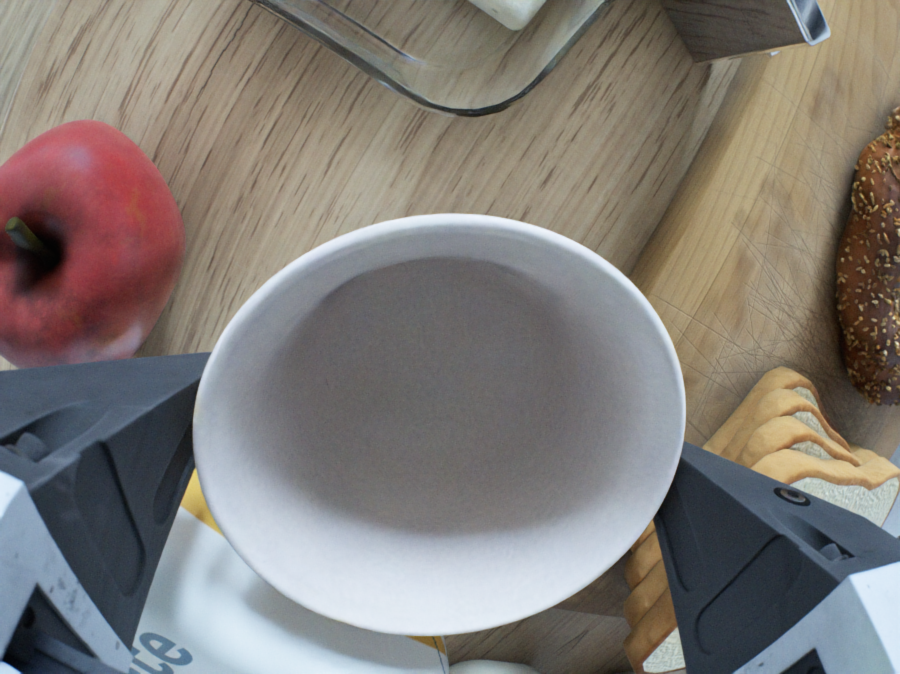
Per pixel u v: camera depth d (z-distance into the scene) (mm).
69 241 78
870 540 53
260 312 62
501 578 96
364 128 130
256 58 118
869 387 151
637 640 139
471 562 101
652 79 134
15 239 68
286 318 69
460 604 93
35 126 108
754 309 149
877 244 123
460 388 131
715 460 87
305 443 106
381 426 129
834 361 165
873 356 140
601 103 136
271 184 132
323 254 60
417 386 129
